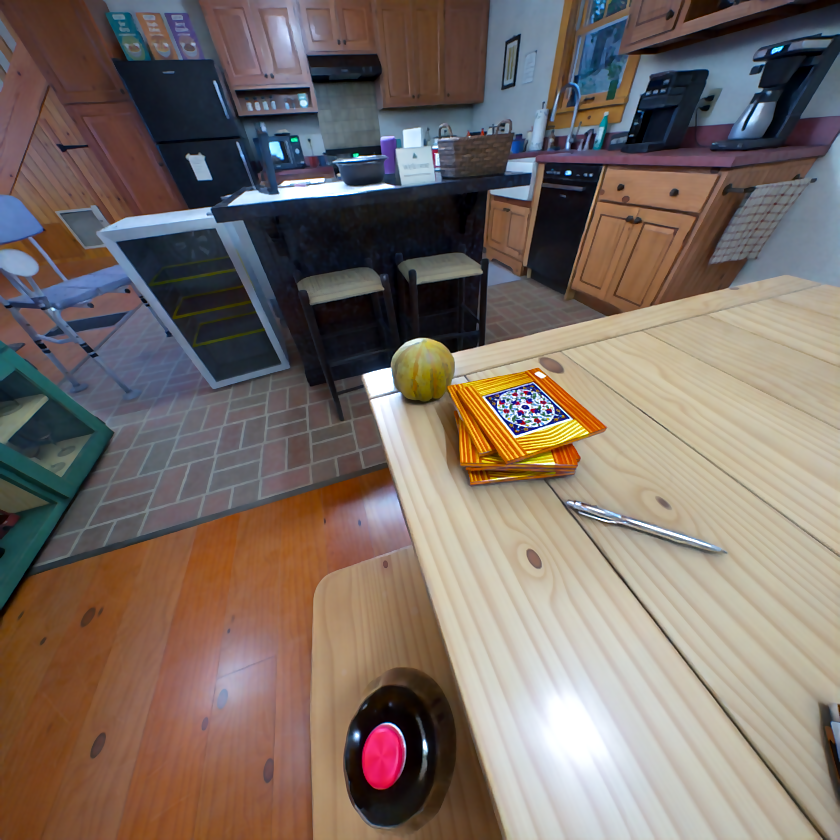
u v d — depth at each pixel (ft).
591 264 6.836
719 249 4.893
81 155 13.067
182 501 3.970
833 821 0.499
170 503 3.959
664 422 1.191
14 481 3.331
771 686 0.622
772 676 0.633
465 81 11.194
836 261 4.730
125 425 5.223
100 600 3.118
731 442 1.097
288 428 4.904
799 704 0.601
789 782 0.532
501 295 8.488
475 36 10.501
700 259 5.280
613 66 6.957
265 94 10.511
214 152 9.434
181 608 3.014
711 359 1.486
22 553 3.232
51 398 3.930
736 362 1.455
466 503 0.980
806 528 0.855
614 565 0.816
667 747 0.570
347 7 9.209
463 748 1.235
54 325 8.910
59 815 2.088
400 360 1.238
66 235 14.539
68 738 2.370
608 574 0.797
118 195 14.209
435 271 4.000
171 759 2.252
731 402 1.252
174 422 5.200
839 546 0.813
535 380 1.137
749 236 4.972
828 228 4.719
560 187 6.841
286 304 4.639
